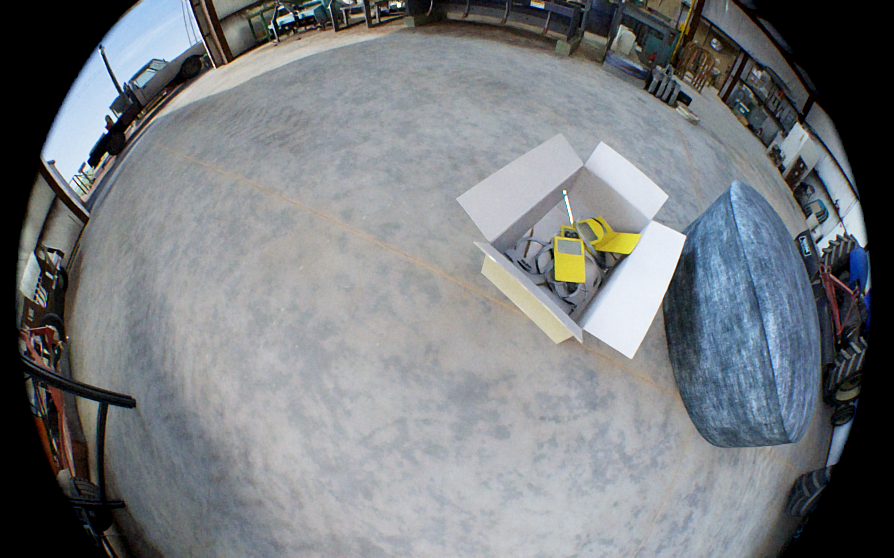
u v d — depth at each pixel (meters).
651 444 0.561
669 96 1.397
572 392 0.639
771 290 0.282
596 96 1.279
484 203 0.618
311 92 1.284
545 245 0.777
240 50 2.778
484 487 0.554
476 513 0.526
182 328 0.698
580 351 0.679
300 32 2.683
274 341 0.692
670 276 0.527
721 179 1.077
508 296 0.727
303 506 0.516
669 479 0.504
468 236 0.814
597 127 1.101
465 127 1.037
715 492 0.431
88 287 0.797
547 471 0.562
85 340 0.618
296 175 0.947
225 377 0.643
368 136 1.023
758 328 0.306
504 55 1.493
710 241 0.510
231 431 0.580
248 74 1.822
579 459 0.568
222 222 0.875
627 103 1.303
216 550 0.379
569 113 1.136
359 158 0.964
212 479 0.506
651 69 1.461
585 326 0.543
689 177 1.016
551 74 1.371
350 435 0.603
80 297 0.761
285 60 1.798
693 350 0.546
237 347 0.681
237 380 0.642
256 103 1.340
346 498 0.536
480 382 0.656
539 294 0.523
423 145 0.985
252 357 0.671
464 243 0.804
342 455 0.582
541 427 0.608
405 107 1.116
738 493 0.383
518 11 1.706
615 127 1.123
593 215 0.848
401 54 1.491
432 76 1.277
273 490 0.525
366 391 0.647
